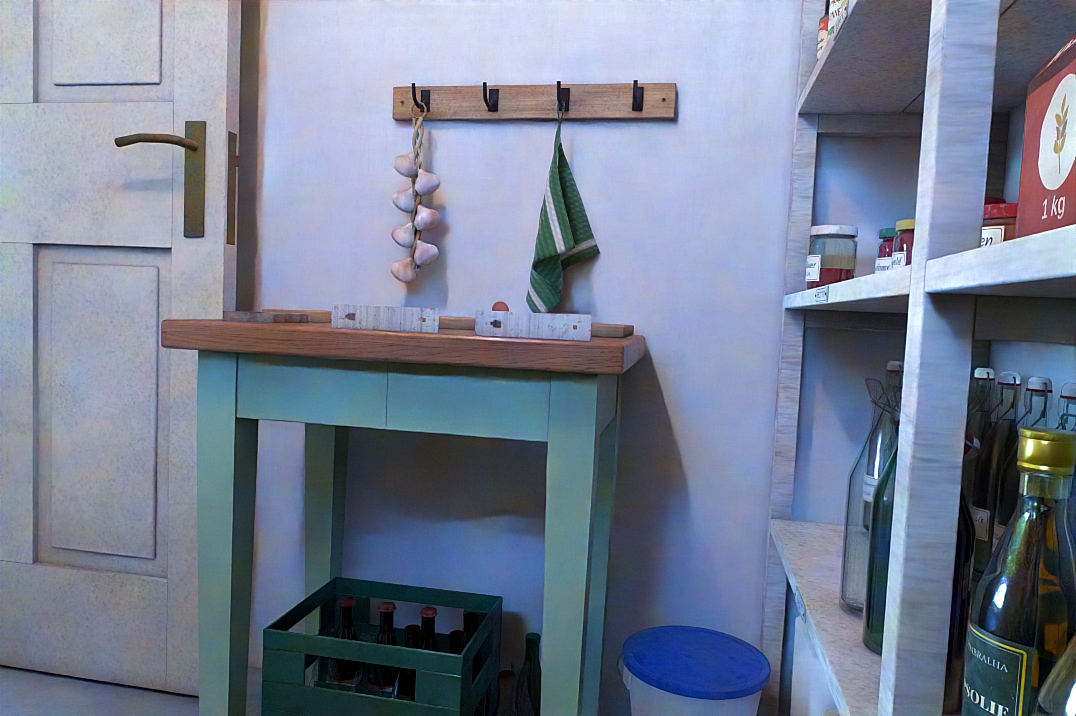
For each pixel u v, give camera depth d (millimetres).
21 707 1359
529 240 1385
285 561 1519
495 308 1283
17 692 1409
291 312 1238
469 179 1401
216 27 1326
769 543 1289
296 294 1482
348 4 1428
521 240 1388
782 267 1302
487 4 1376
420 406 1011
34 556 1469
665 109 1308
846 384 1292
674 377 1348
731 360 1327
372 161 1436
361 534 1483
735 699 1128
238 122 1369
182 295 1368
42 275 1439
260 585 1533
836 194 1278
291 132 1465
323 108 1449
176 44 1343
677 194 1329
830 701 1088
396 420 1018
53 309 1430
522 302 1394
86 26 1383
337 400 1034
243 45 1474
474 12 1382
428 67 1404
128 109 1369
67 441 1440
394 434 1458
